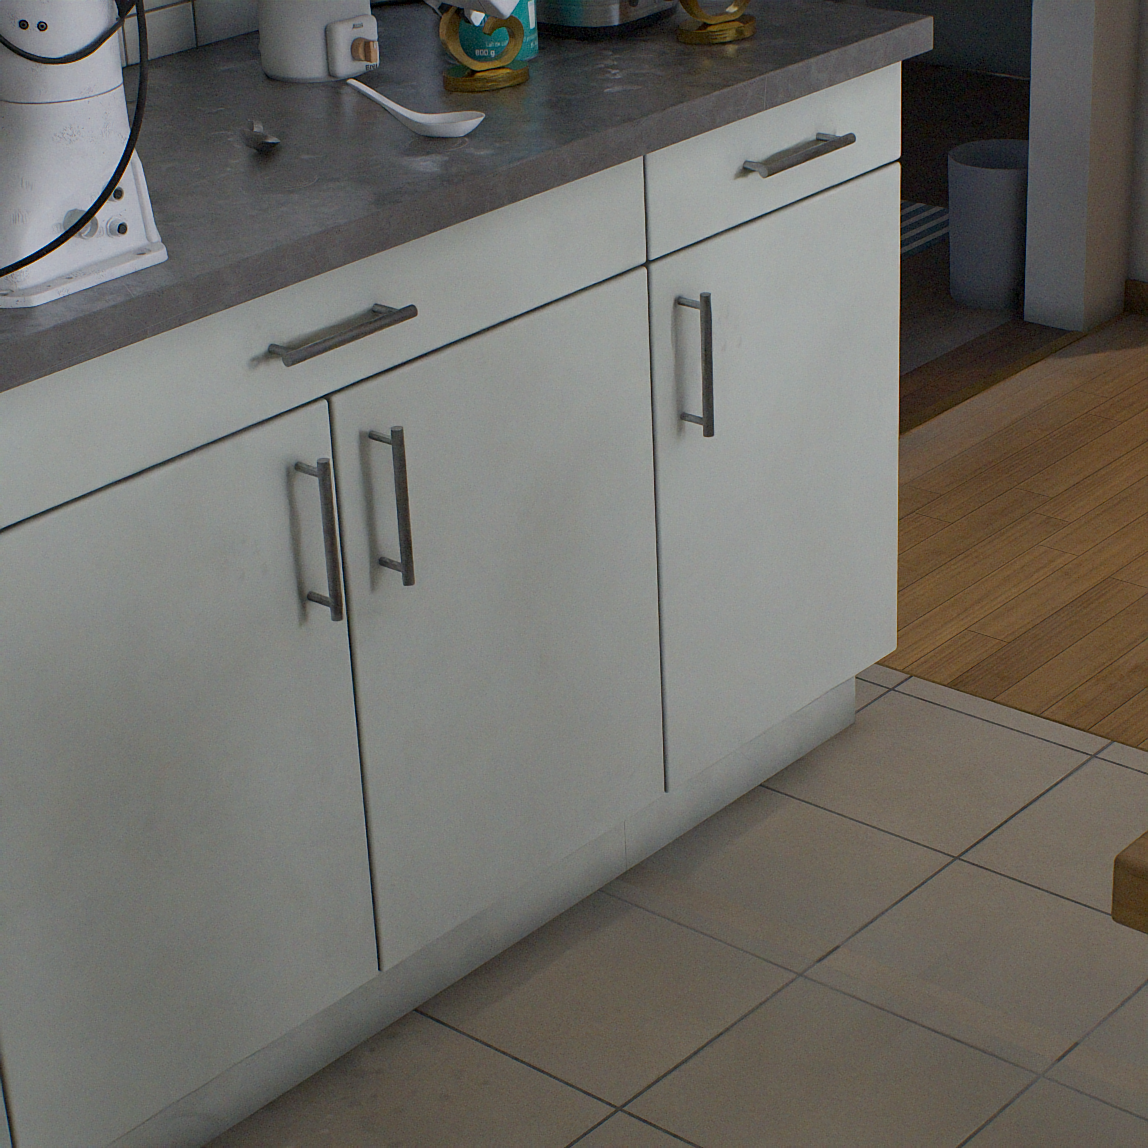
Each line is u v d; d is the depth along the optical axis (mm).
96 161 2142
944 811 3101
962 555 3753
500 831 2706
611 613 2757
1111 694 3349
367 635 2475
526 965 2843
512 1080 2653
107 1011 2336
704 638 2899
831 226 2887
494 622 2614
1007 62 6155
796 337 2889
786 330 2871
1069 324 4579
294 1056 2647
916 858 3008
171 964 2383
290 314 2294
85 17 2104
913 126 5824
